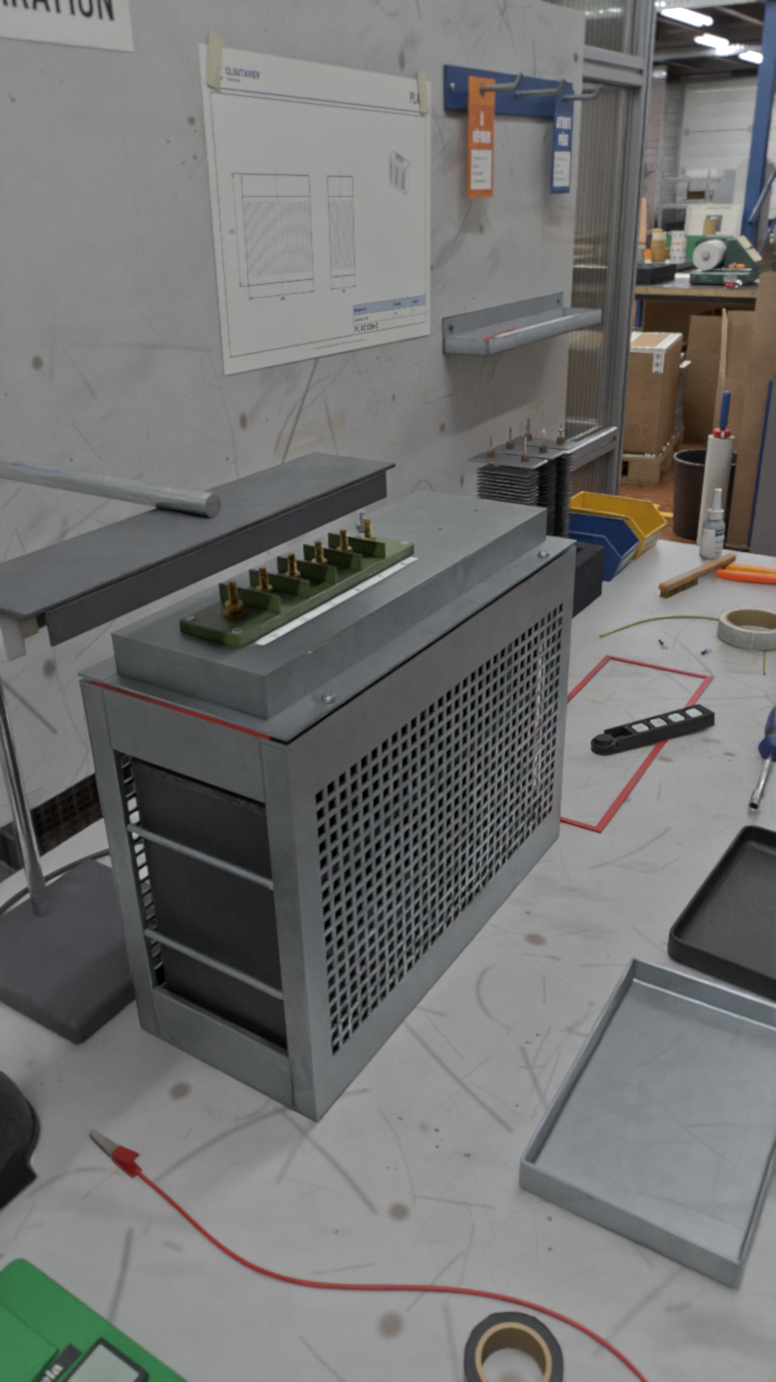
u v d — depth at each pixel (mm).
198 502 583
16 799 826
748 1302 585
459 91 1311
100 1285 604
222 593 659
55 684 969
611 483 2154
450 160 1337
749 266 5756
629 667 1349
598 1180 655
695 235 7949
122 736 653
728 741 1166
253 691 587
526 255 1571
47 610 471
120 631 641
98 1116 714
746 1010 774
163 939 722
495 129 1414
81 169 868
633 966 811
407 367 1360
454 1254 616
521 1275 603
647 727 1169
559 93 1398
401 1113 710
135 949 746
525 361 1648
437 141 1303
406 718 682
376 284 1260
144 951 740
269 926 663
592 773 1110
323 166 1128
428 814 743
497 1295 590
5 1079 694
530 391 1687
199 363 1035
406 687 673
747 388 4005
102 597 497
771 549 3377
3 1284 569
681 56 11225
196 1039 748
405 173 1259
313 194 1125
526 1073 739
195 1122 708
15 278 838
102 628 1004
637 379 5092
